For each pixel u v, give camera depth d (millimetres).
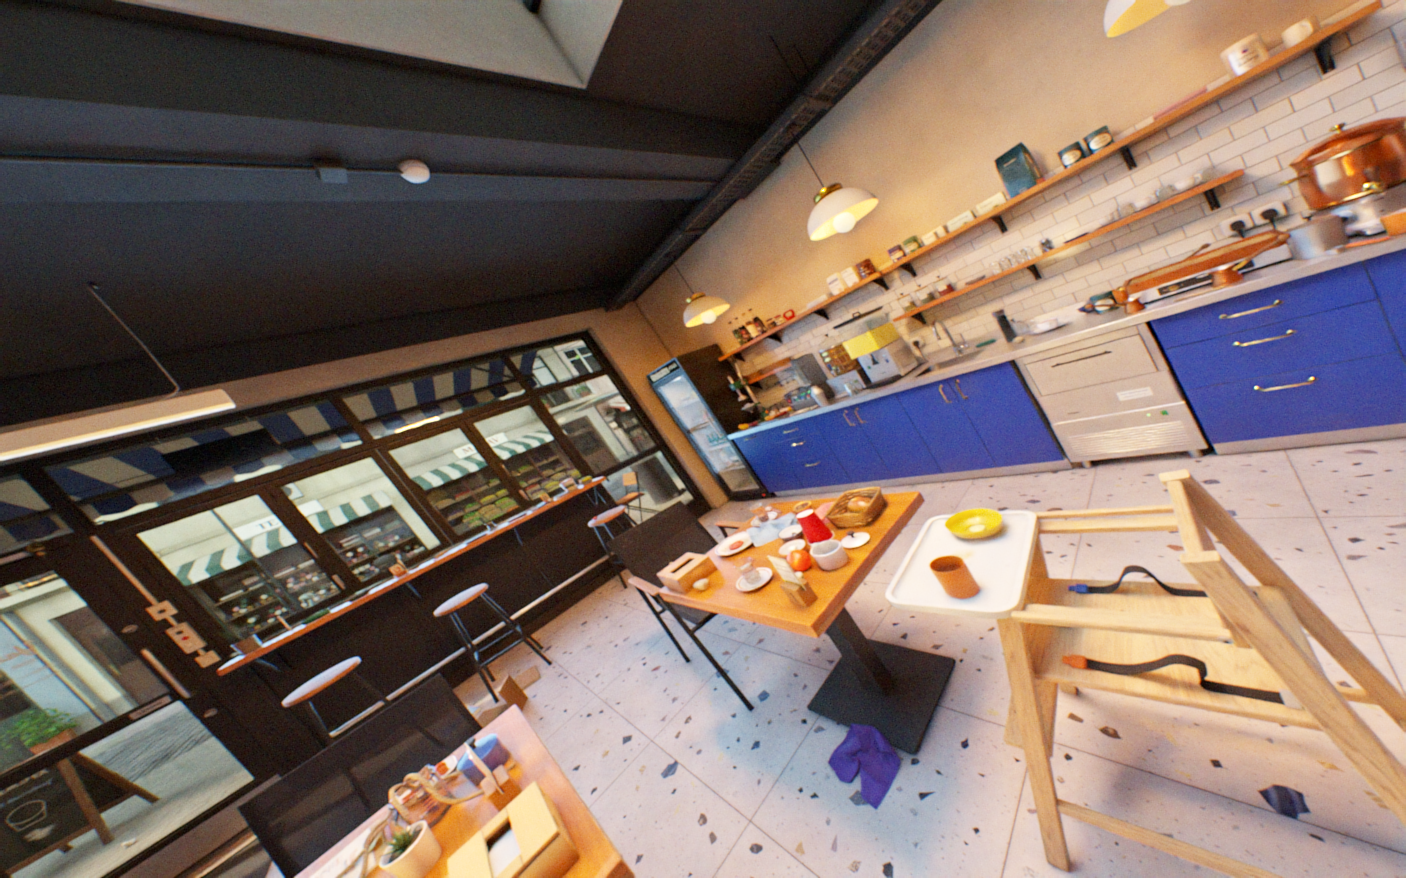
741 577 1242
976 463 2572
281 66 1313
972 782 1069
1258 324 1584
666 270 4192
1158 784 916
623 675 2224
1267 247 1500
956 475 2762
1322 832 760
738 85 2421
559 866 599
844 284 3011
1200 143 1804
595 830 648
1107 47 1832
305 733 2526
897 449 2878
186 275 2053
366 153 1506
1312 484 1516
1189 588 793
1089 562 1608
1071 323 2168
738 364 4227
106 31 1100
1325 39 1439
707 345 4379
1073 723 1101
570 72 1934
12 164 1100
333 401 3034
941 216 2527
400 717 1235
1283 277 1469
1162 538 1570
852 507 1350
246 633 2395
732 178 2714
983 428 2435
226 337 2655
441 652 3011
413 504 3141
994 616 713
